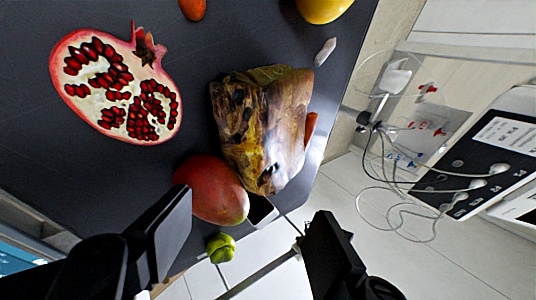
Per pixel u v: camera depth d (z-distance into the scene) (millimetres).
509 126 483
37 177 236
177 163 314
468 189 534
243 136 240
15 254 345
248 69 282
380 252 1496
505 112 480
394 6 1459
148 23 203
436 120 623
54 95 201
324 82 380
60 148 228
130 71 177
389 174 2140
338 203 1844
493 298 1304
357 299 63
